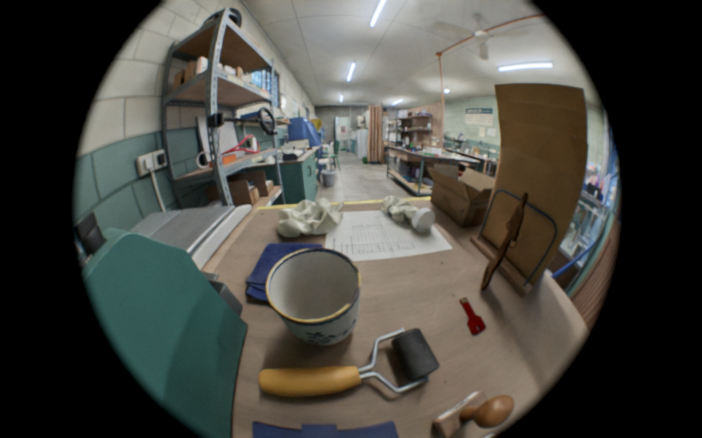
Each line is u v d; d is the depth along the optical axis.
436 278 0.192
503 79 1.376
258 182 1.048
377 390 0.072
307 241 0.286
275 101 2.149
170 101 0.329
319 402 0.060
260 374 0.065
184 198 0.584
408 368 0.077
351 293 0.145
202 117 0.637
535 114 0.078
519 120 0.111
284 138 2.371
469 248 0.238
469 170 0.390
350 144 8.319
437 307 0.149
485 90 2.304
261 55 0.638
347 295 0.154
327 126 7.770
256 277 0.182
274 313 0.150
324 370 0.080
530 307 0.085
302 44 1.588
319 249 0.143
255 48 0.537
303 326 0.080
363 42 1.636
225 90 0.572
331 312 0.151
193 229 0.217
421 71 2.501
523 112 0.097
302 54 1.932
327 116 7.529
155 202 0.365
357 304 0.104
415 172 2.933
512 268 0.154
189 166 0.612
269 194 1.144
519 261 0.143
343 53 2.037
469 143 3.900
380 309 0.160
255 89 0.700
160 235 0.180
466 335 0.103
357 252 0.258
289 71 2.447
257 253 0.249
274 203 1.491
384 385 0.076
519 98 0.092
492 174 3.114
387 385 0.068
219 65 0.354
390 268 0.221
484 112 2.905
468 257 0.218
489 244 0.221
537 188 0.109
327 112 7.430
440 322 0.130
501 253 0.133
